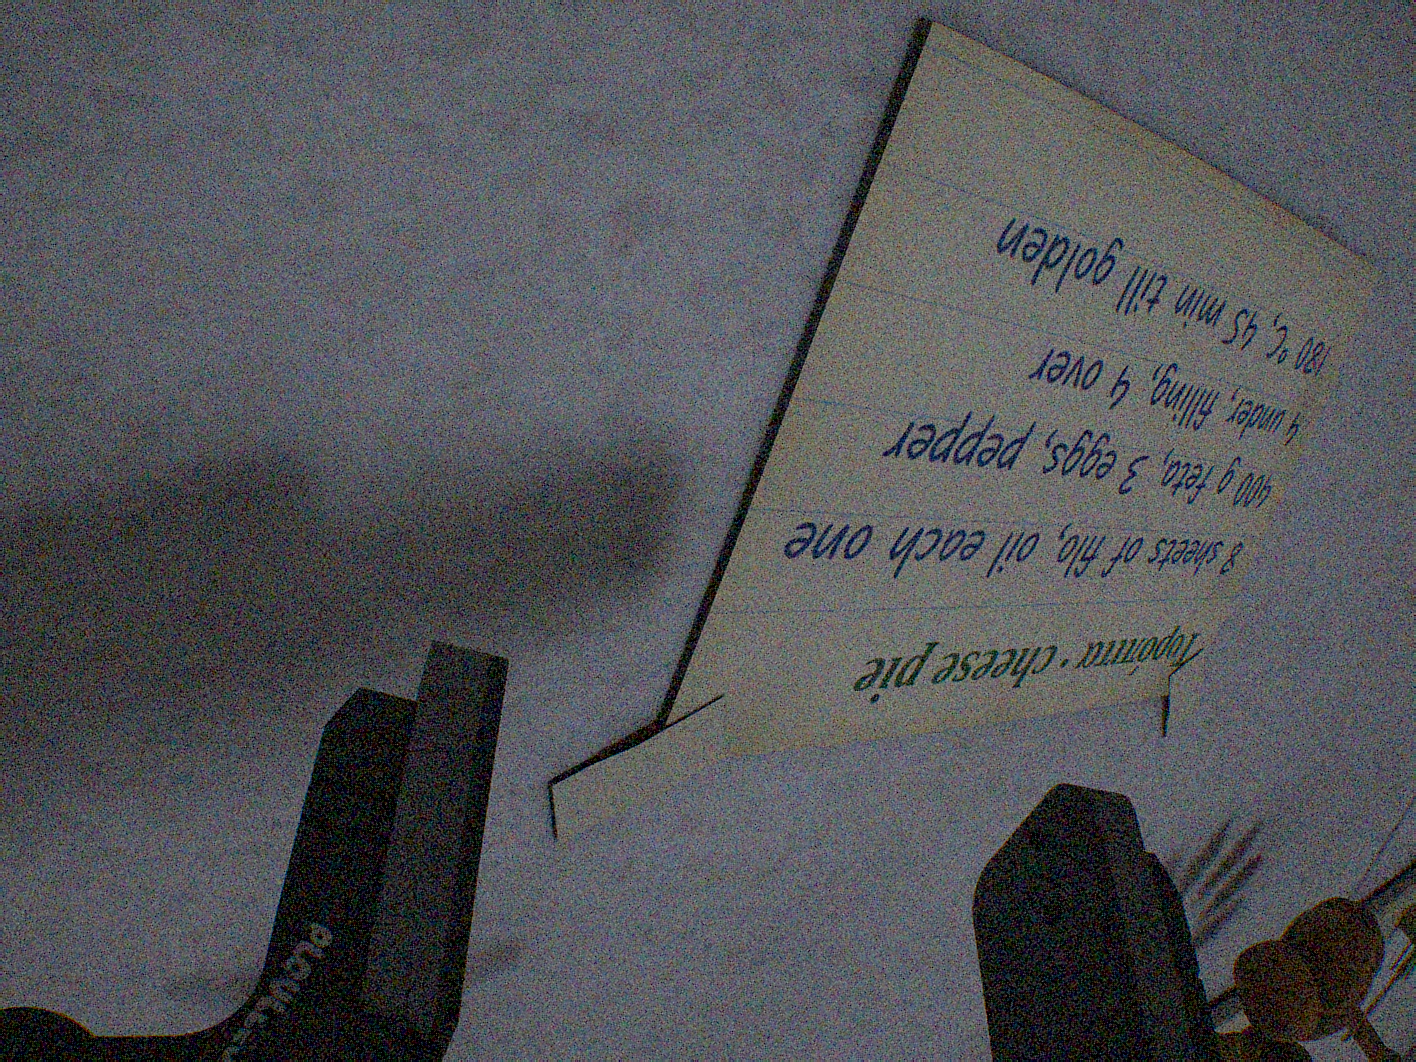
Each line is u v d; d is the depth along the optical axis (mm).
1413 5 191
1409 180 219
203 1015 149
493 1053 189
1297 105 183
